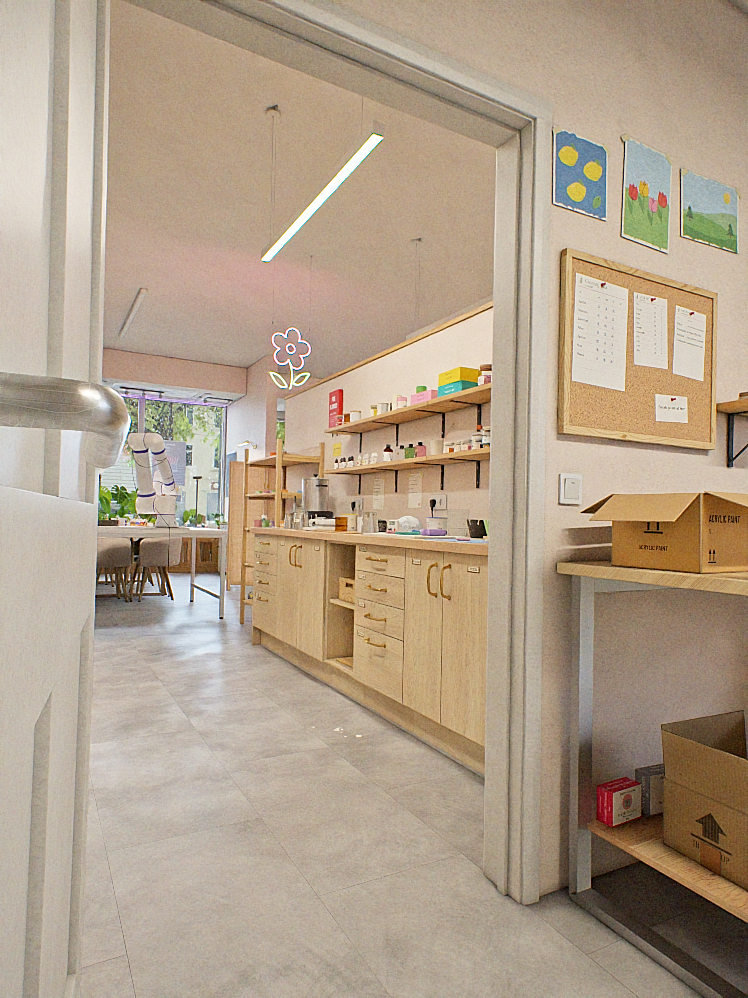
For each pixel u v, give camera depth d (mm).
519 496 1641
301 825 1977
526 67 1634
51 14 565
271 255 3917
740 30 2078
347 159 2879
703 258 1984
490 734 1718
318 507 4637
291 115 3959
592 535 1742
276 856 1796
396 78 1495
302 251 5957
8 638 368
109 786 2232
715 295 1973
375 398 4295
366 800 2160
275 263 6253
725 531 1412
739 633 2064
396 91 1522
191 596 6938
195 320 8143
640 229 1837
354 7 1393
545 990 1313
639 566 1489
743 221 2086
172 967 1355
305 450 5371
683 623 1927
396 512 4001
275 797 2168
